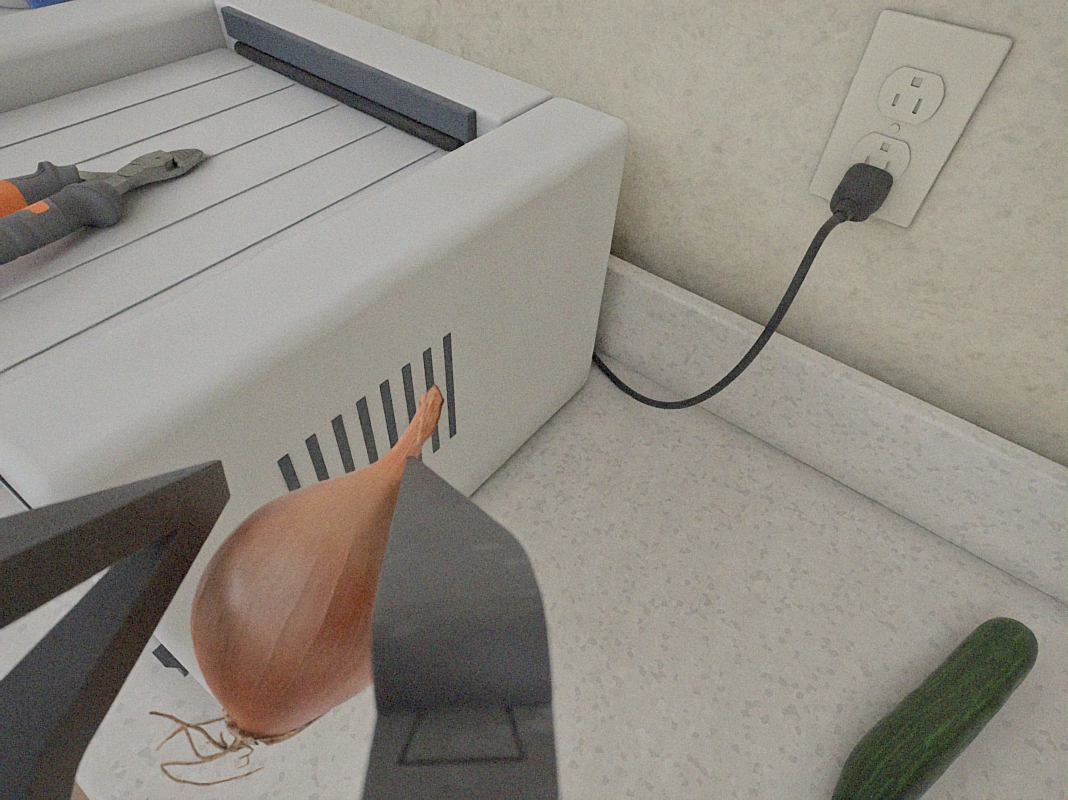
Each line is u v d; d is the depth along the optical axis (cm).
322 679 12.6
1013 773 40.6
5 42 44.9
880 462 50.9
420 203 34.4
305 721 13.6
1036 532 46.2
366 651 13.0
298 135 45.7
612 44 49.3
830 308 50.7
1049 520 45.1
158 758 38.9
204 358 26.1
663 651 44.5
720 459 55.7
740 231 51.6
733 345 53.1
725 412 57.9
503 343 42.5
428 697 7.0
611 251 61.1
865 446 50.9
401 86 44.1
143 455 24.1
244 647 12.3
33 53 45.7
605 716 41.5
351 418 33.3
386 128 47.0
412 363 35.2
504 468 54.0
